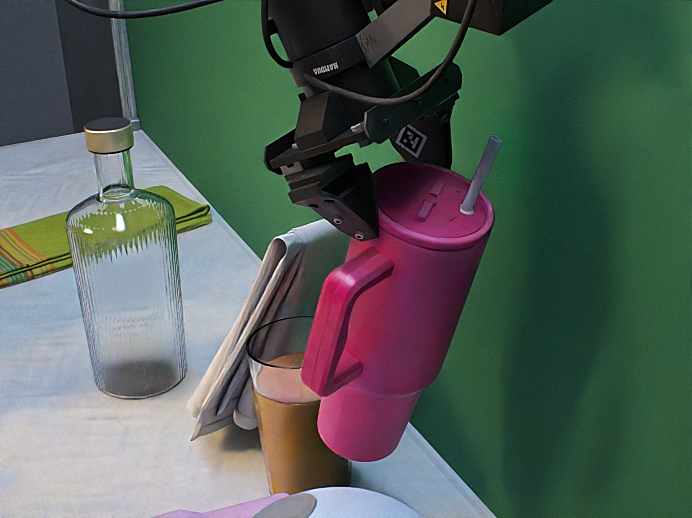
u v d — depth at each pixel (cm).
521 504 94.1
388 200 76.7
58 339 130.7
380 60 74.2
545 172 80.4
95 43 287.3
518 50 80.3
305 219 128.2
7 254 149.2
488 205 78.4
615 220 73.8
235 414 106.3
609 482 81.0
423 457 107.3
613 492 80.8
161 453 109.8
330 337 75.7
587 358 80.3
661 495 75.4
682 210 67.4
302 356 101.6
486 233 76.2
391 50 73.2
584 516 85.2
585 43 72.9
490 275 90.9
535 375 87.6
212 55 148.1
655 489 75.9
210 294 139.0
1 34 323.0
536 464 90.4
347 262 74.9
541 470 89.8
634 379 75.6
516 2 65.6
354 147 111.0
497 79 83.8
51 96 334.7
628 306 74.5
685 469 72.4
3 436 113.6
